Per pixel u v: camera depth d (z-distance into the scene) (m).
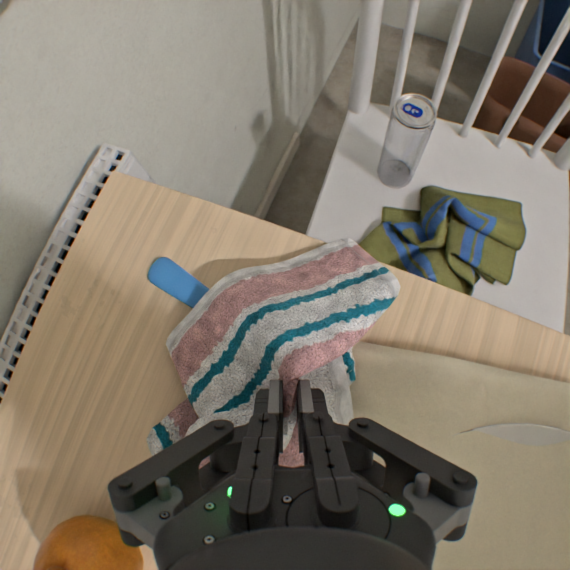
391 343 0.266
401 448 0.140
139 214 0.308
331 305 0.230
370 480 0.150
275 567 0.065
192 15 0.459
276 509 0.113
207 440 0.148
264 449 0.135
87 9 0.309
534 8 0.954
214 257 0.293
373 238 0.569
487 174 0.592
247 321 0.228
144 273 0.295
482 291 0.546
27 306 0.339
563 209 0.566
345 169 0.613
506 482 0.218
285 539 0.072
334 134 1.151
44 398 0.276
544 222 0.564
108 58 0.365
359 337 0.222
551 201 0.572
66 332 0.288
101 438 0.265
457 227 0.554
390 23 1.249
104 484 0.256
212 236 0.297
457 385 0.234
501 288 0.544
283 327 0.215
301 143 1.152
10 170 0.310
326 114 1.173
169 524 0.105
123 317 0.287
